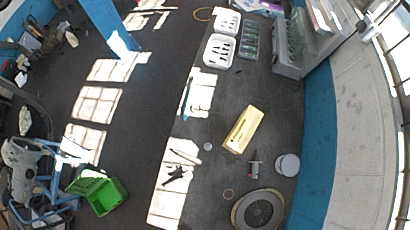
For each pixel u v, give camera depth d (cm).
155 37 201.9
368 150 29.3
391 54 24.6
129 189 138.5
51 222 87.4
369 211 20.1
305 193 55.3
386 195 16.7
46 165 120.3
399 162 16.1
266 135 69.9
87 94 172.6
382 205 16.6
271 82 79.1
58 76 183.4
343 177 37.0
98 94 172.6
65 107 166.2
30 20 167.2
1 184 63.6
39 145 90.6
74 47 202.6
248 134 57.1
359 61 38.3
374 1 26.9
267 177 63.5
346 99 45.1
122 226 123.5
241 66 81.9
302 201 54.9
